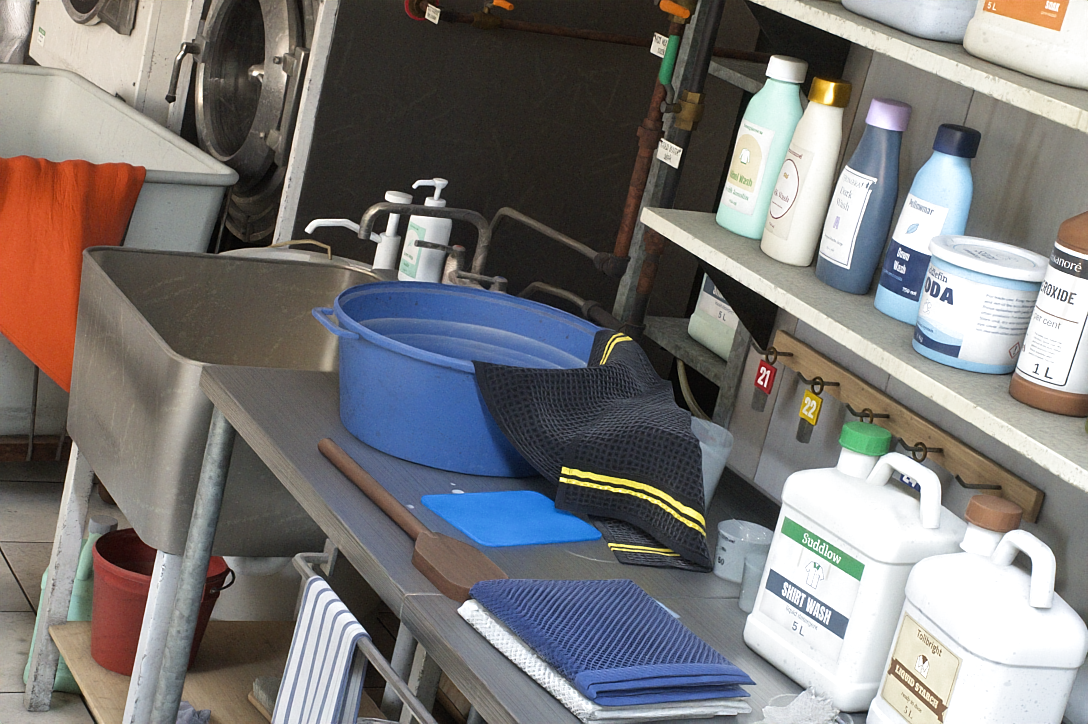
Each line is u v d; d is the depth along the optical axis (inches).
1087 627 98.63
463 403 114.52
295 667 104.60
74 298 174.77
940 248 96.35
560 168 195.05
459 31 186.79
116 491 138.44
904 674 92.95
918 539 95.16
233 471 131.77
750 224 113.74
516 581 98.88
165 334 151.47
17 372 182.93
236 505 132.80
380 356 115.28
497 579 101.77
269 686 147.24
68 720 155.24
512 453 116.56
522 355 127.08
